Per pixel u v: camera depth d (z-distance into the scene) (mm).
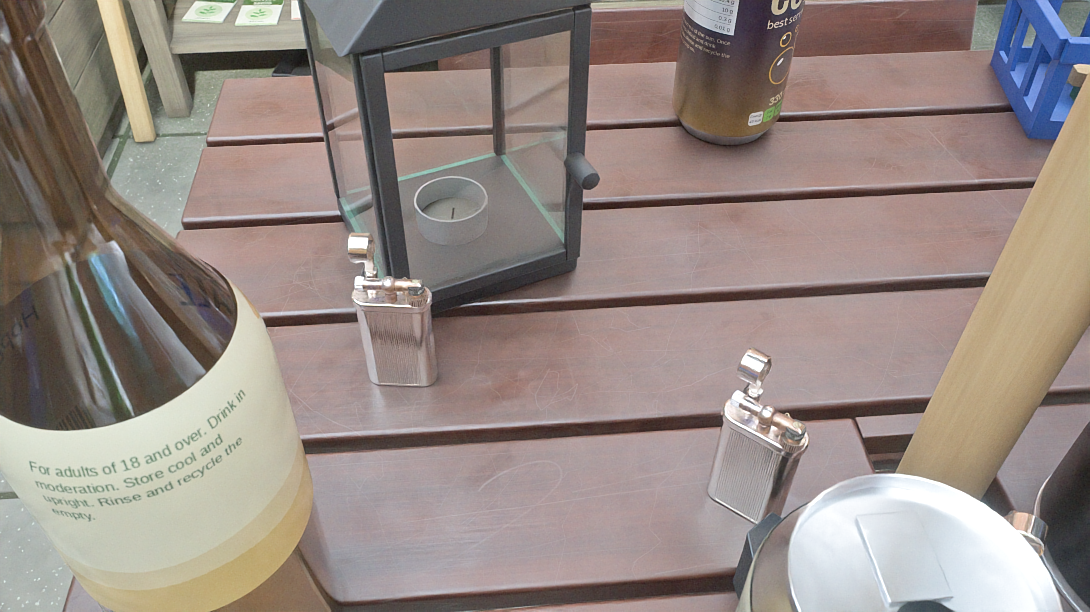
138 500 219
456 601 349
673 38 698
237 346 227
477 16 345
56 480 211
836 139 560
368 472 384
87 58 1671
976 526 203
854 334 443
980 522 203
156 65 1768
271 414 242
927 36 713
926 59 629
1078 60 515
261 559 260
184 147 1782
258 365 234
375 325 390
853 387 419
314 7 357
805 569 195
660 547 360
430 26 339
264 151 546
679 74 540
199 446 219
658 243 490
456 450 392
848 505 206
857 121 574
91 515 220
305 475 277
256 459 239
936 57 631
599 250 485
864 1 700
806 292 470
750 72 511
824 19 702
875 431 402
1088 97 254
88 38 1680
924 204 515
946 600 190
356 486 379
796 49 708
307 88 597
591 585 350
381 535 363
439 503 373
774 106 537
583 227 499
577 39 372
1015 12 599
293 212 506
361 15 330
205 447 221
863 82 607
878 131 567
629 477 383
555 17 361
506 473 384
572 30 371
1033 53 555
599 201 517
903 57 631
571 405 410
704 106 533
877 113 585
